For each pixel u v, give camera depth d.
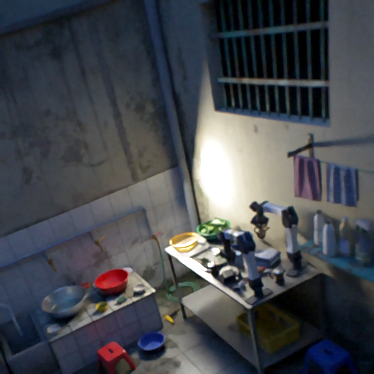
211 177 4.224
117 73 4.082
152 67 4.185
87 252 4.593
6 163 3.985
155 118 4.365
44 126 3.997
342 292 3.276
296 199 3.285
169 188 4.696
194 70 3.774
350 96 2.556
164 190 4.681
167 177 4.641
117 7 3.900
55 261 4.492
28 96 3.866
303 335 3.671
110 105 4.155
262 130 3.308
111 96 4.129
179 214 4.858
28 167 4.067
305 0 4.548
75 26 3.824
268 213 3.656
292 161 3.160
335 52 2.534
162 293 5.036
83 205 4.394
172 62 4.029
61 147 4.116
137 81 4.175
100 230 4.561
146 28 4.048
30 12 3.901
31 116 3.929
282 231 3.591
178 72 4.005
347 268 2.816
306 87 4.906
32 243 4.333
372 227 2.789
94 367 4.290
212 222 4.170
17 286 4.434
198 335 4.298
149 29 4.061
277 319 3.902
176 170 4.653
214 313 4.178
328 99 5.072
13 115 3.873
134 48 4.066
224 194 4.141
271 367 3.752
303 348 3.842
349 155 2.717
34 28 3.716
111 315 4.239
